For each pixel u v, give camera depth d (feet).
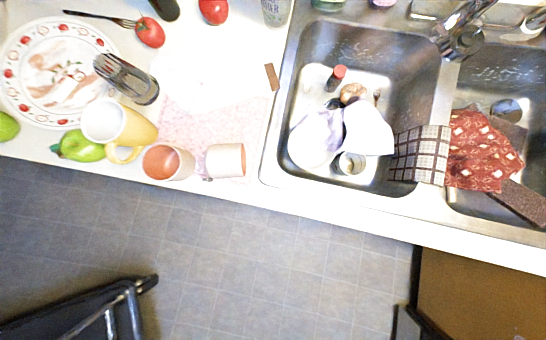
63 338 2.690
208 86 1.663
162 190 4.587
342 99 2.183
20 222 4.542
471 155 1.946
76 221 4.537
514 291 2.629
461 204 2.141
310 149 2.175
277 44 1.715
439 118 1.641
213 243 4.478
